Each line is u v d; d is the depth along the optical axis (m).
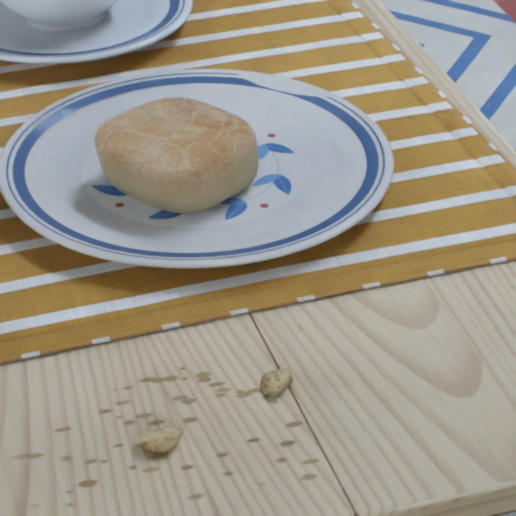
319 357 0.559
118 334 0.567
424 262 0.603
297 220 0.614
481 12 2.159
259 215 0.621
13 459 0.515
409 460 0.512
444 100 0.710
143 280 0.595
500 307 0.582
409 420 0.529
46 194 0.630
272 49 0.754
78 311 0.579
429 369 0.552
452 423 0.528
